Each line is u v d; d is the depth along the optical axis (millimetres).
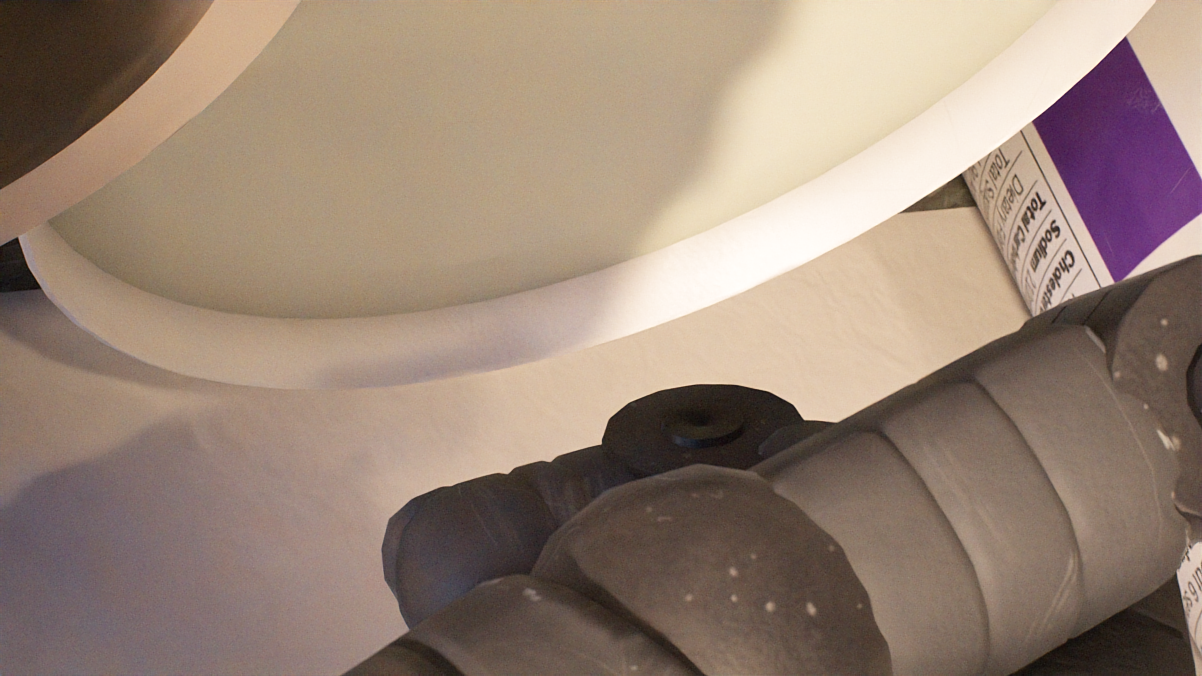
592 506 163
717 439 199
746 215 414
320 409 433
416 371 400
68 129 220
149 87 217
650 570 156
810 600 157
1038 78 400
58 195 225
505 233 397
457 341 404
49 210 226
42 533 404
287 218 375
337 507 426
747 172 406
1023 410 165
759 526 158
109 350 424
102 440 416
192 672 403
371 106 366
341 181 375
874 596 159
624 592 156
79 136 219
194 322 380
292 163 368
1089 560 165
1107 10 392
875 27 390
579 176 395
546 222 399
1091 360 167
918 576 160
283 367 389
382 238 388
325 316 396
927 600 160
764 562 156
